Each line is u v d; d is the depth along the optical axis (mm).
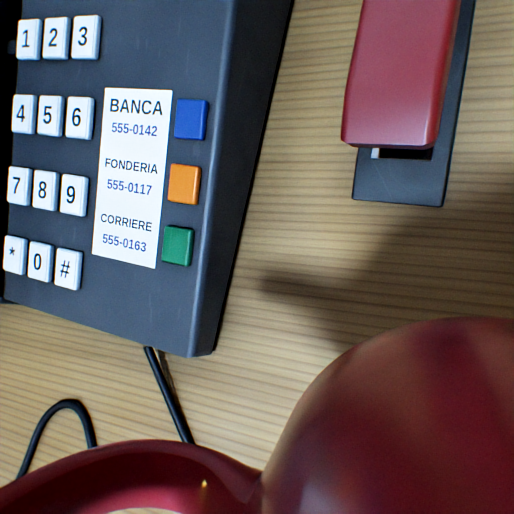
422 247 201
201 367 237
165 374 245
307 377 213
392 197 205
